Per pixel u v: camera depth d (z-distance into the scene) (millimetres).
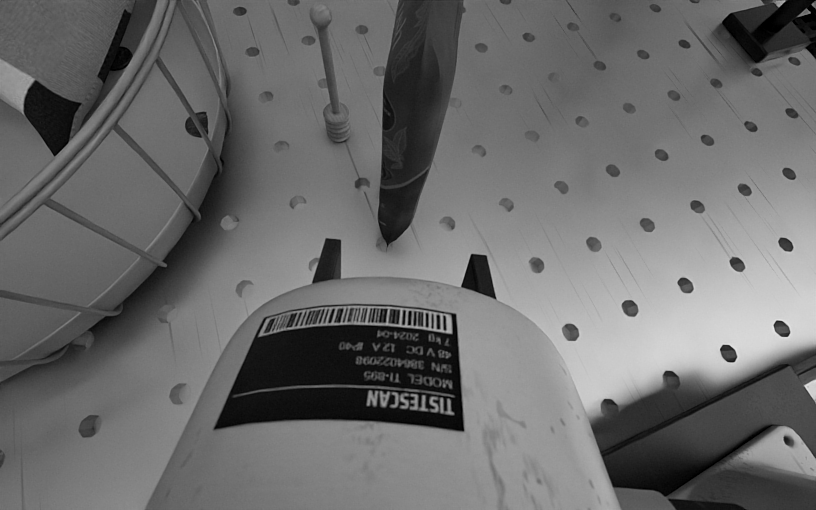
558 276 277
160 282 255
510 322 68
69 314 239
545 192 302
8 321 235
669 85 354
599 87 346
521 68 348
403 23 117
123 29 285
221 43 333
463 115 324
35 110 247
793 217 310
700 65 366
